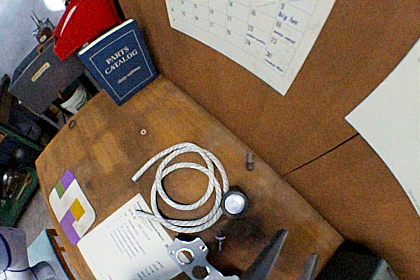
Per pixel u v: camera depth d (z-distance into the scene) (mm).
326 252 291
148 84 490
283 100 200
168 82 489
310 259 126
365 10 54
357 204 194
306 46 119
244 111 298
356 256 212
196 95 417
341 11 70
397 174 104
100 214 339
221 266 298
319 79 135
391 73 68
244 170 380
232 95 289
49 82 725
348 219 238
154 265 296
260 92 225
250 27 149
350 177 180
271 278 280
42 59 579
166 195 361
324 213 308
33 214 944
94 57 285
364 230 207
